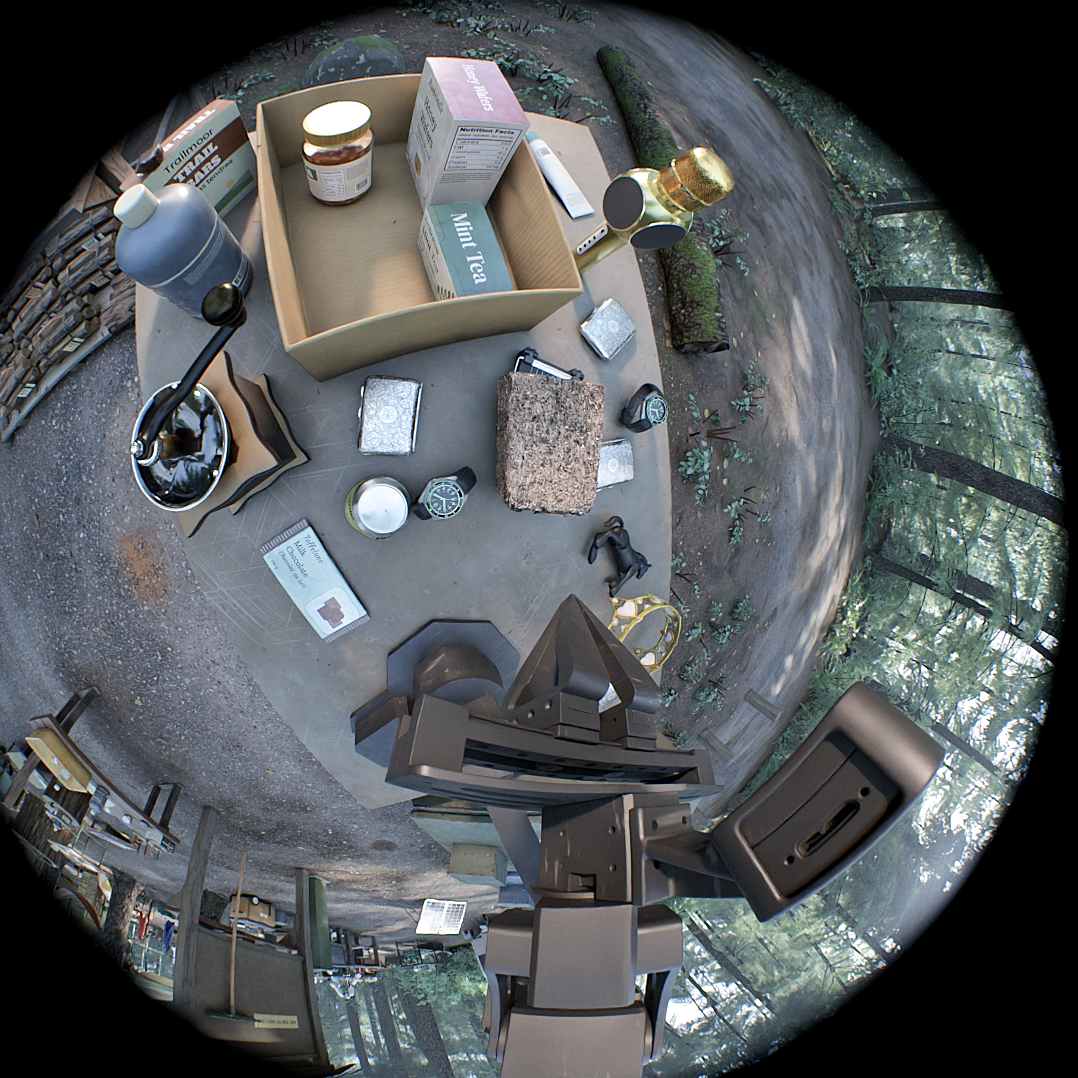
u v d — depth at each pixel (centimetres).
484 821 59.3
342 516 35.3
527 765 10.9
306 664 39.0
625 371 41.1
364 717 43.7
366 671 42.5
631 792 7.4
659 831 6.4
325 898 183.0
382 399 31.1
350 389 31.0
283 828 162.2
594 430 34.2
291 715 40.4
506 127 12.0
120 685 92.8
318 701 41.3
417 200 23.8
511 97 9.7
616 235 22.7
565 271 23.6
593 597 51.8
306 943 111.3
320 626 37.3
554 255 23.4
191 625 107.1
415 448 35.8
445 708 8.6
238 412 18.9
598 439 34.8
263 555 32.4
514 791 7.1
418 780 7.3
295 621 36.8
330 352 22.2
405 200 23.4
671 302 129.3
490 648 47.0
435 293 29.0
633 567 48.3
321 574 35.5
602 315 35.5
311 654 38.9
